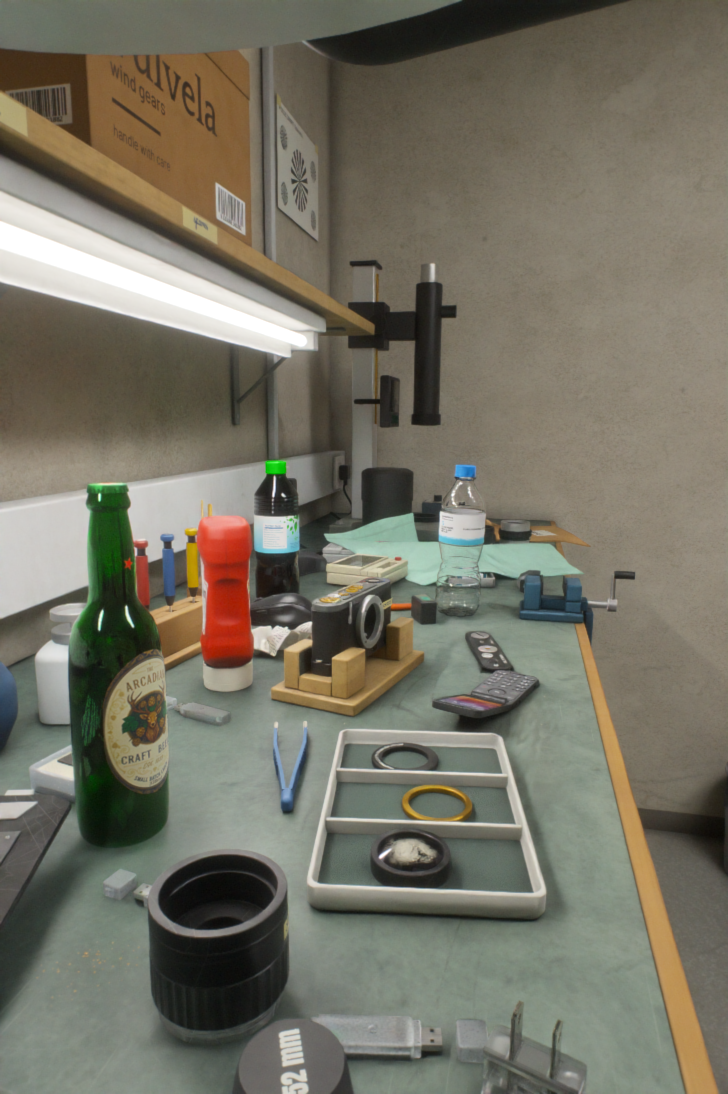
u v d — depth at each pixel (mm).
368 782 517
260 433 1464
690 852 1894
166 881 329
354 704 640
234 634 672
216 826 468
